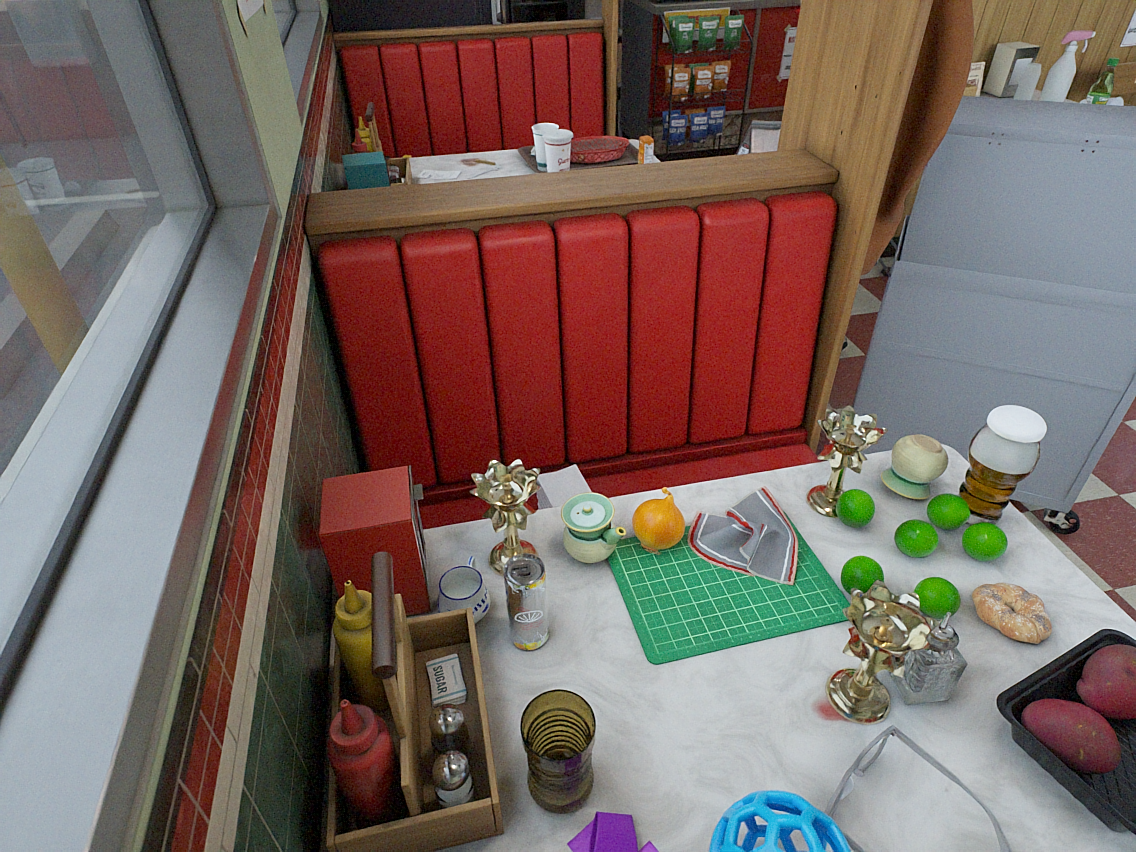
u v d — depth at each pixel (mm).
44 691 446
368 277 1337
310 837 760
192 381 711
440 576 1059
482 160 2528
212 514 614
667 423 1662
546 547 1100
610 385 1575
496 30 2865
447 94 2901
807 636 968
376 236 1358
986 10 3013
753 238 1469
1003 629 957
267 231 1033
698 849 764
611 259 1424
